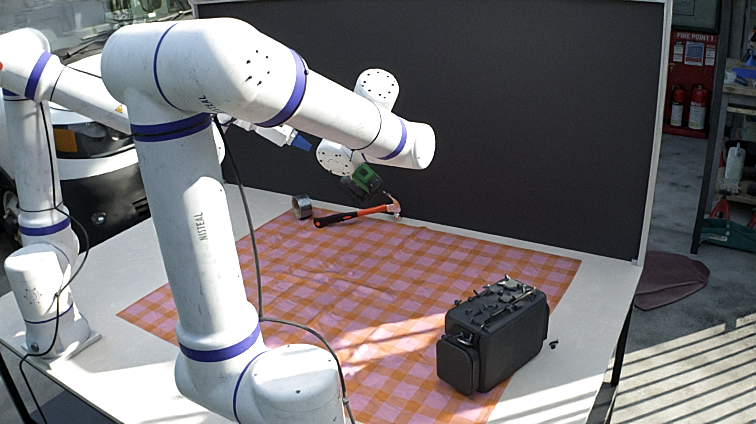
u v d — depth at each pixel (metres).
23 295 1.441
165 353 1.561
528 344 1.410
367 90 1.346
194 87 0.756
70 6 4.476
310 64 2.218
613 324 1.579
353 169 1.333
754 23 4.782
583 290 1.747
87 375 1.473
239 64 0.747
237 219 2.354
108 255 2.119
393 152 1.202
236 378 1.041
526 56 1.788
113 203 3.000
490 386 1.358
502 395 1.358
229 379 1.044
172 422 1.314
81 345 1.573
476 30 1.836
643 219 1.803
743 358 2.425
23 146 1.460
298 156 2.438
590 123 1.771
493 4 1.771
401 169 2.203
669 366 2.438
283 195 2.558
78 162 2.848
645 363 2.474
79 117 2.817
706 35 5.049
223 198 0.967
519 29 1.763
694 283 3.001
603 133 1.762
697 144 5.133
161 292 1.858
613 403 2.087
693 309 2.810
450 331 1.372
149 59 0.782
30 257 1.460
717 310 2.781
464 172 2.072
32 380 2.530
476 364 1.318
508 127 1.918
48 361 1.500
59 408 2.036
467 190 2.095
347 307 1.737
